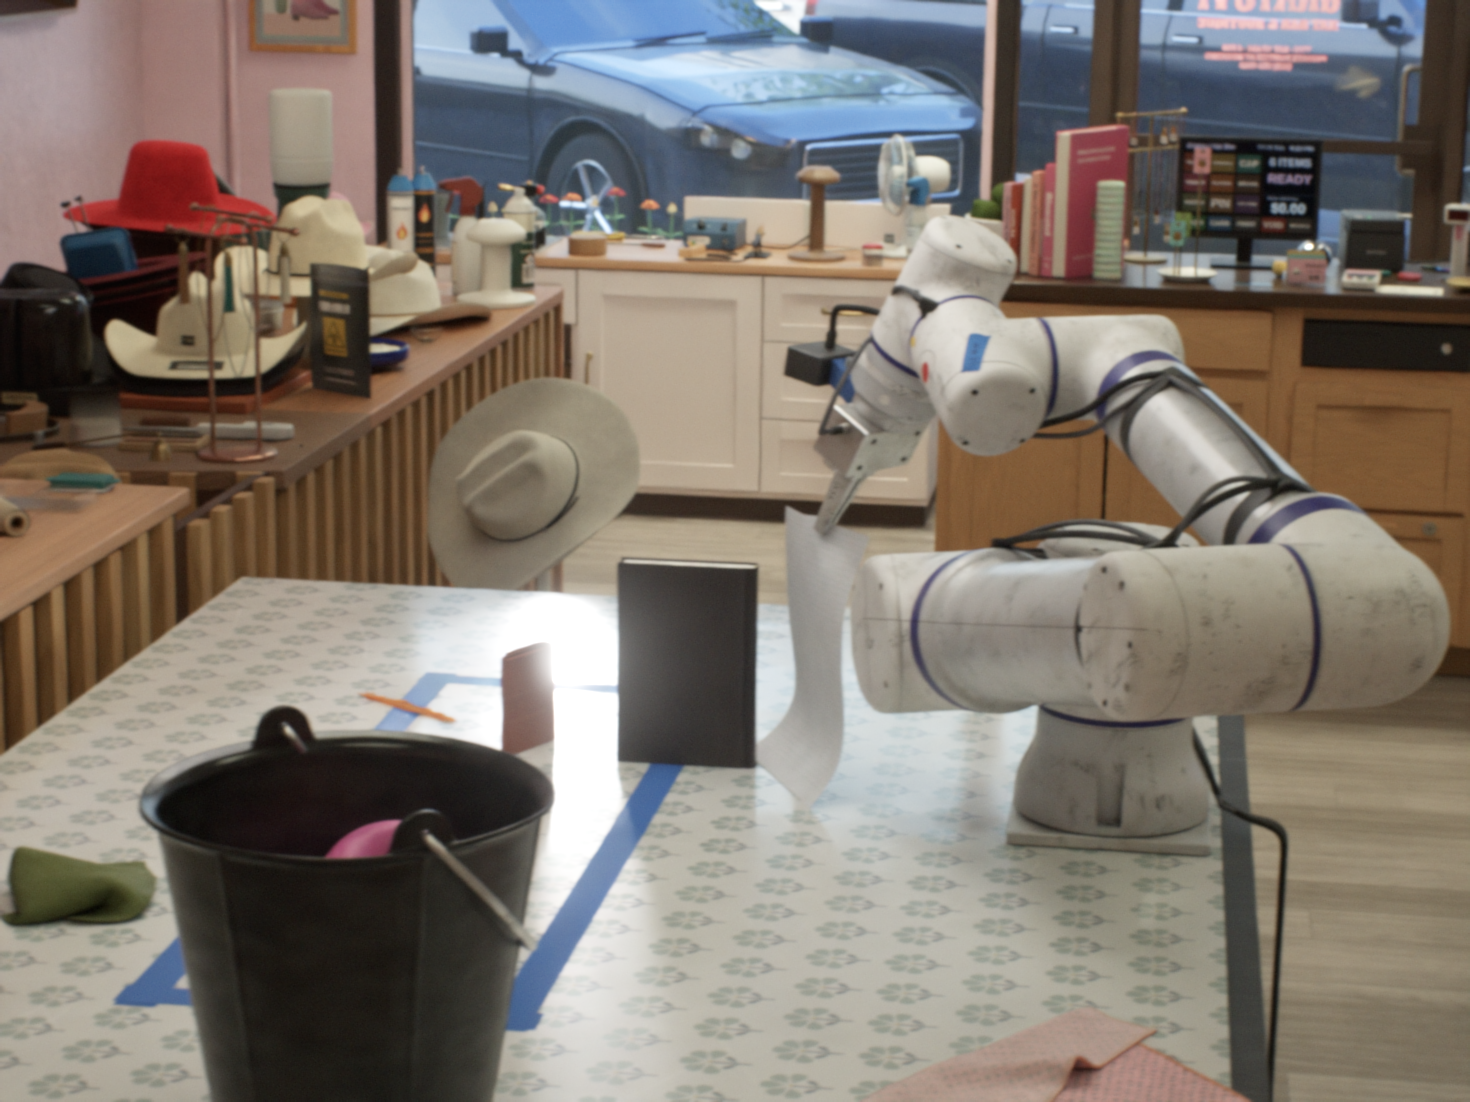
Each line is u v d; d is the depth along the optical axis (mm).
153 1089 2297
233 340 4957
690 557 7862
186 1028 2418
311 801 2320
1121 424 2697
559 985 2523
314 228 5304
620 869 2817
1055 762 2920
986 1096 2296
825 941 2636
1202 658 2237
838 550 3018
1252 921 2711
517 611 3789
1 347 4750
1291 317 6616
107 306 5342
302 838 2319
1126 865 2851
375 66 8683
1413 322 6586
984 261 2829
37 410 4579
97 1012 2448
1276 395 6661
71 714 3302
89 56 8277
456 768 2307
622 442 4912
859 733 3274
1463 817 5775
